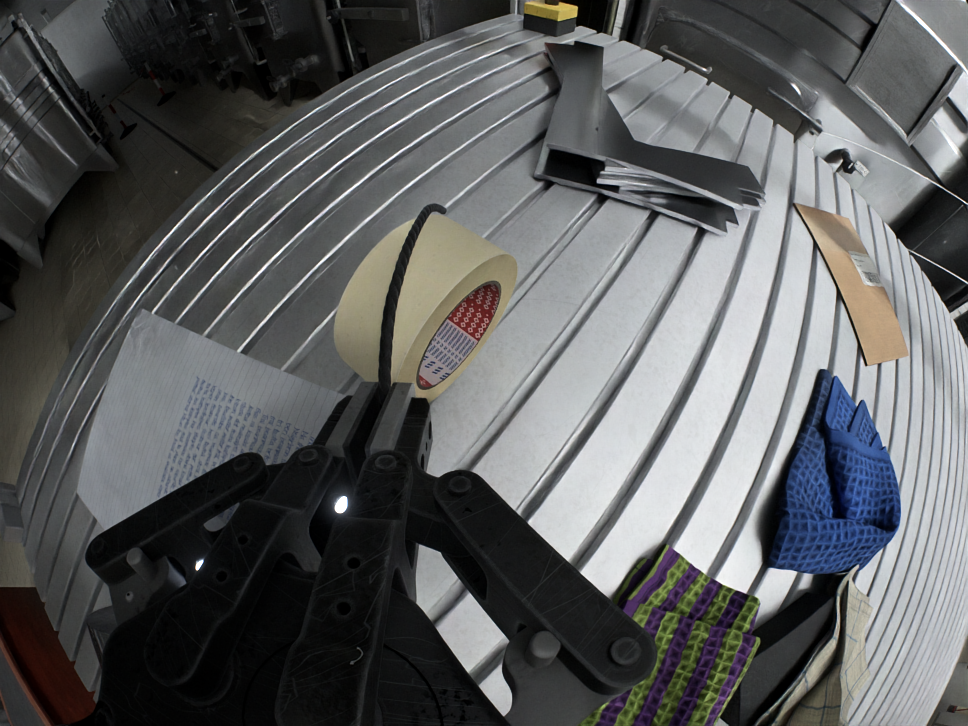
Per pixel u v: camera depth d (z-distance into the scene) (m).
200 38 1.365
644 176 0.252
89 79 2.468
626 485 0.209
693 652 0.134
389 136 0.308
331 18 0.834
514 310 0.237
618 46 0.414
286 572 0.055
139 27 1.562
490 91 0.337
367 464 0.081
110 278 1.404
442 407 0.216
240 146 1.703
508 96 0.333
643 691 0.131
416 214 0.268
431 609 0.176
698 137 0.318
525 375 0.222
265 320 0.240
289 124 0.333
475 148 0.296
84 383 0.226
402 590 0.066
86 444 0.203
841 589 0.134
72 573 0.156
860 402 0.197
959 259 0.292
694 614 0.156
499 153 0.293
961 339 0.230
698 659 0.129
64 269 1.514
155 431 0.209
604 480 0.199
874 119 0.286
